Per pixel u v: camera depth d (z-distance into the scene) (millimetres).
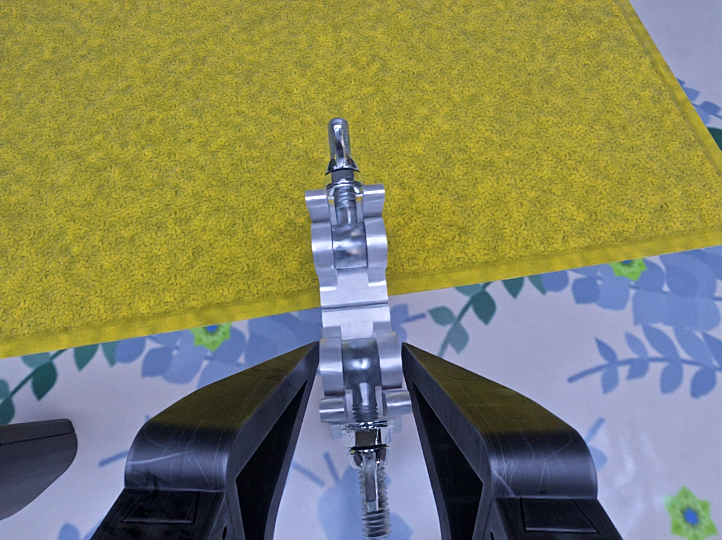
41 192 252
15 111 276
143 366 216
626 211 242
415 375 119
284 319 224
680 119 267
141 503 62
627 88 277
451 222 241
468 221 241
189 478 64
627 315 223
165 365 216
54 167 259
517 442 66
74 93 281
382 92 278
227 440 67
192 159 260
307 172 255
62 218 245
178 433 67
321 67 288
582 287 229
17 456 166
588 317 223
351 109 273
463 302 227
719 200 244
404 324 223
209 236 239
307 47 295
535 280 231
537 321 222
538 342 218
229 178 254
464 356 216
